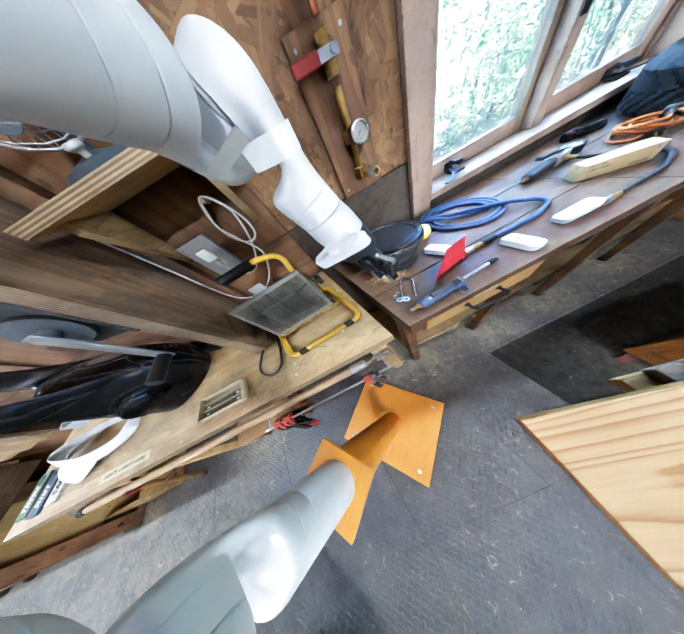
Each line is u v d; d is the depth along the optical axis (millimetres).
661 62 463
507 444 760
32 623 64
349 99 359
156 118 86
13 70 54
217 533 964
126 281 335
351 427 1020
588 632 491
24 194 281
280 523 204
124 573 1018
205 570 146
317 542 217
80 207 237
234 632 123
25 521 490
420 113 420
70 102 65
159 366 338
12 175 275
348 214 219
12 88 56
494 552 619
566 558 565
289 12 269
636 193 389
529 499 657
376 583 672
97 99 69
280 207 197
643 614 480
